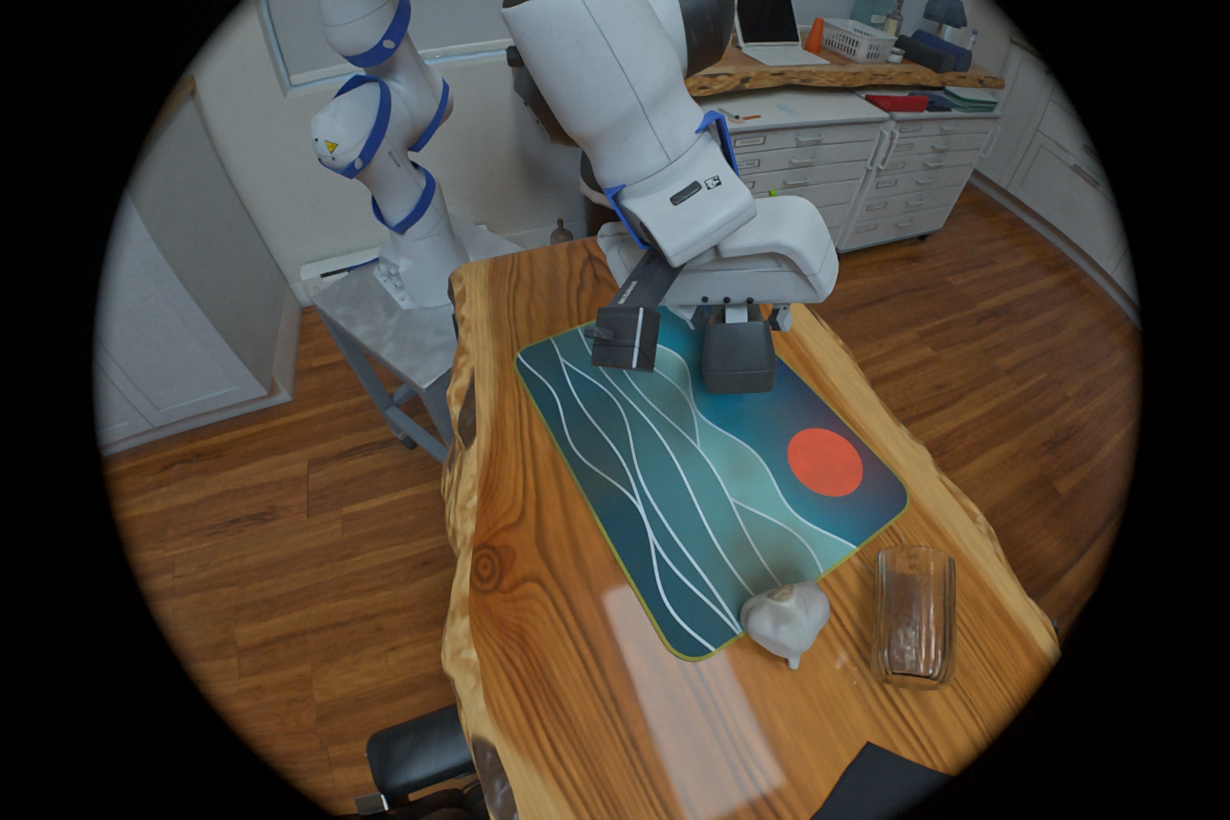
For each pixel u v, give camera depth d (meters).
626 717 0.322
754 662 0.348
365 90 0.595
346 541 1.140
